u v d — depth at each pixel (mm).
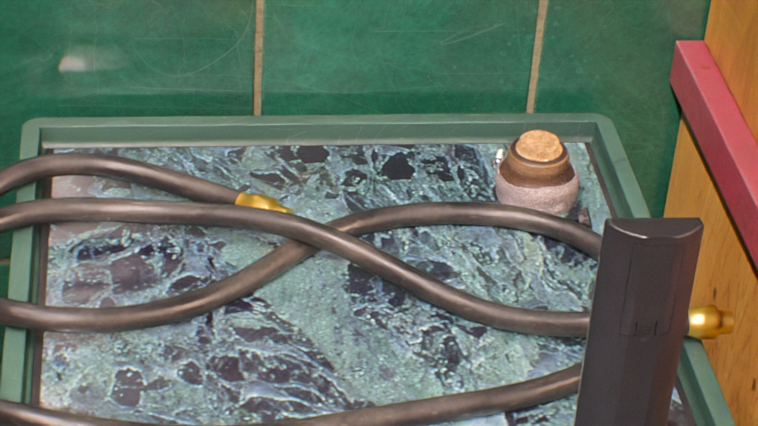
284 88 1326
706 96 1274
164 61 1302
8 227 1174
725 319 1126
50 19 1273
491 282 1191
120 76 1305
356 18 1300
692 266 914
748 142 1227
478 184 1284
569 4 1313
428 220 1230
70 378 1088
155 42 1293
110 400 1074
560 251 1224
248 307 1154
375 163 1298
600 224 1252
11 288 1135
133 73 1305
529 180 1242
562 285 1193
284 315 1150
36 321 1093
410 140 1330
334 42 1309
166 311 1119
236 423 1064
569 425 1080
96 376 1091
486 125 1331
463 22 1312
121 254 1192
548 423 1080
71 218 1195
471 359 1125
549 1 1310
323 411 1077
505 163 1260
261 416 1070
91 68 1299
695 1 1323
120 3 1272
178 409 1071
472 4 1304
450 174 1292
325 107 1339
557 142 1246
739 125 1245
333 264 1197
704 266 1310
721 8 1295
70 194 1244
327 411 1077
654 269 903
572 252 1224
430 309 1163
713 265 1289
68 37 1283
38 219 1185
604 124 1336
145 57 1299
